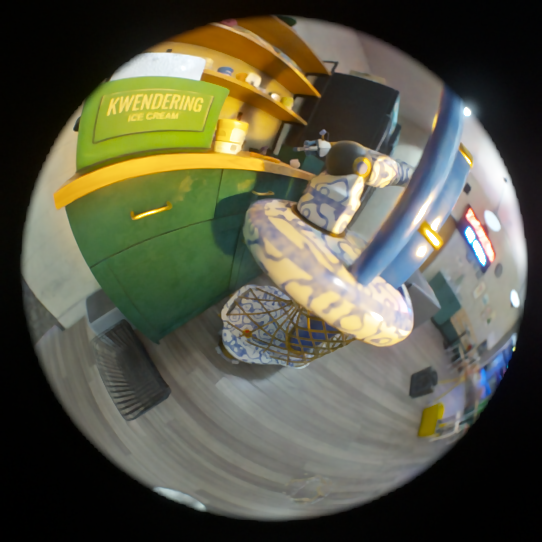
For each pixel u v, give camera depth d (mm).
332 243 287
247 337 627
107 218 159
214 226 469
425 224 174
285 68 255
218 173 336
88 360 240
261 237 252
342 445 398
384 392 746
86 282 379
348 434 469
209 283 682
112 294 248
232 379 655
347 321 223
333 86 446
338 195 254
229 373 675
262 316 735
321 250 247
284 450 377
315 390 722
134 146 115
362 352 1028
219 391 579
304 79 342
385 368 940
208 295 745
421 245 199
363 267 206
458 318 1570
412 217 129
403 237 149
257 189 504
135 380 373
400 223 145
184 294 568
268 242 243
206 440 329
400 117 1079
